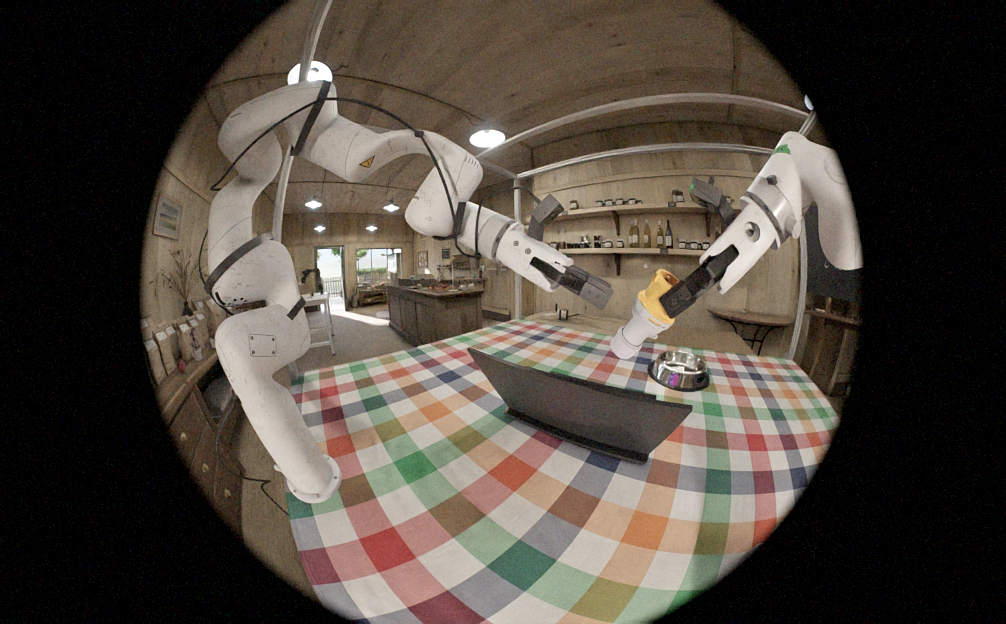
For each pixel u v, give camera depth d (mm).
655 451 257
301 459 137
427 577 65
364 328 3818
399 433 355
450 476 263
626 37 479
